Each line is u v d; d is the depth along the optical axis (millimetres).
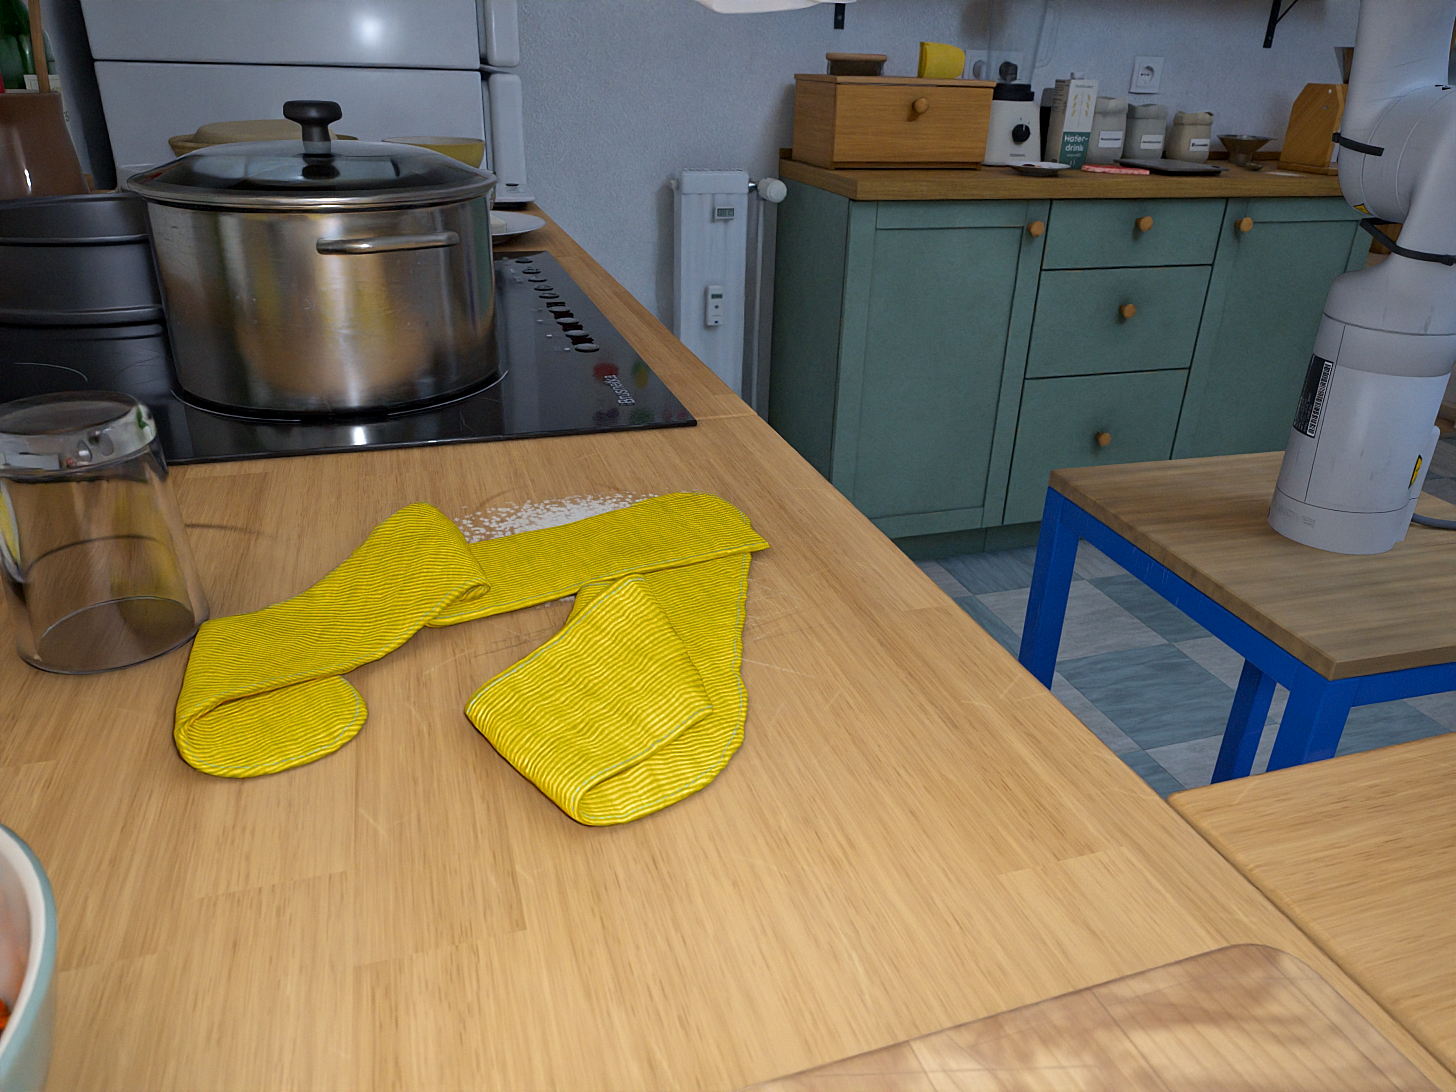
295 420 593
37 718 337
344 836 291
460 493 517
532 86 2165
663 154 2305
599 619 363
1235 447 2635
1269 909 277
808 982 250
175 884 273
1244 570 764
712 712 338
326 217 556
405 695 355
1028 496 2484
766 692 364
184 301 585
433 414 613
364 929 261
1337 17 2691
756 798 312
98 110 1617
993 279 2217
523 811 303
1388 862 295
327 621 391
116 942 255
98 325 776
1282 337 2533
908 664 384
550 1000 243
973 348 2272
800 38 2293
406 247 552
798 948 260
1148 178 2217
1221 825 307
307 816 298
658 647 354
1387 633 685
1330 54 2730
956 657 389
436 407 625
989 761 332
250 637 368
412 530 430
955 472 2395
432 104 1609
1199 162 2603
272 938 257
